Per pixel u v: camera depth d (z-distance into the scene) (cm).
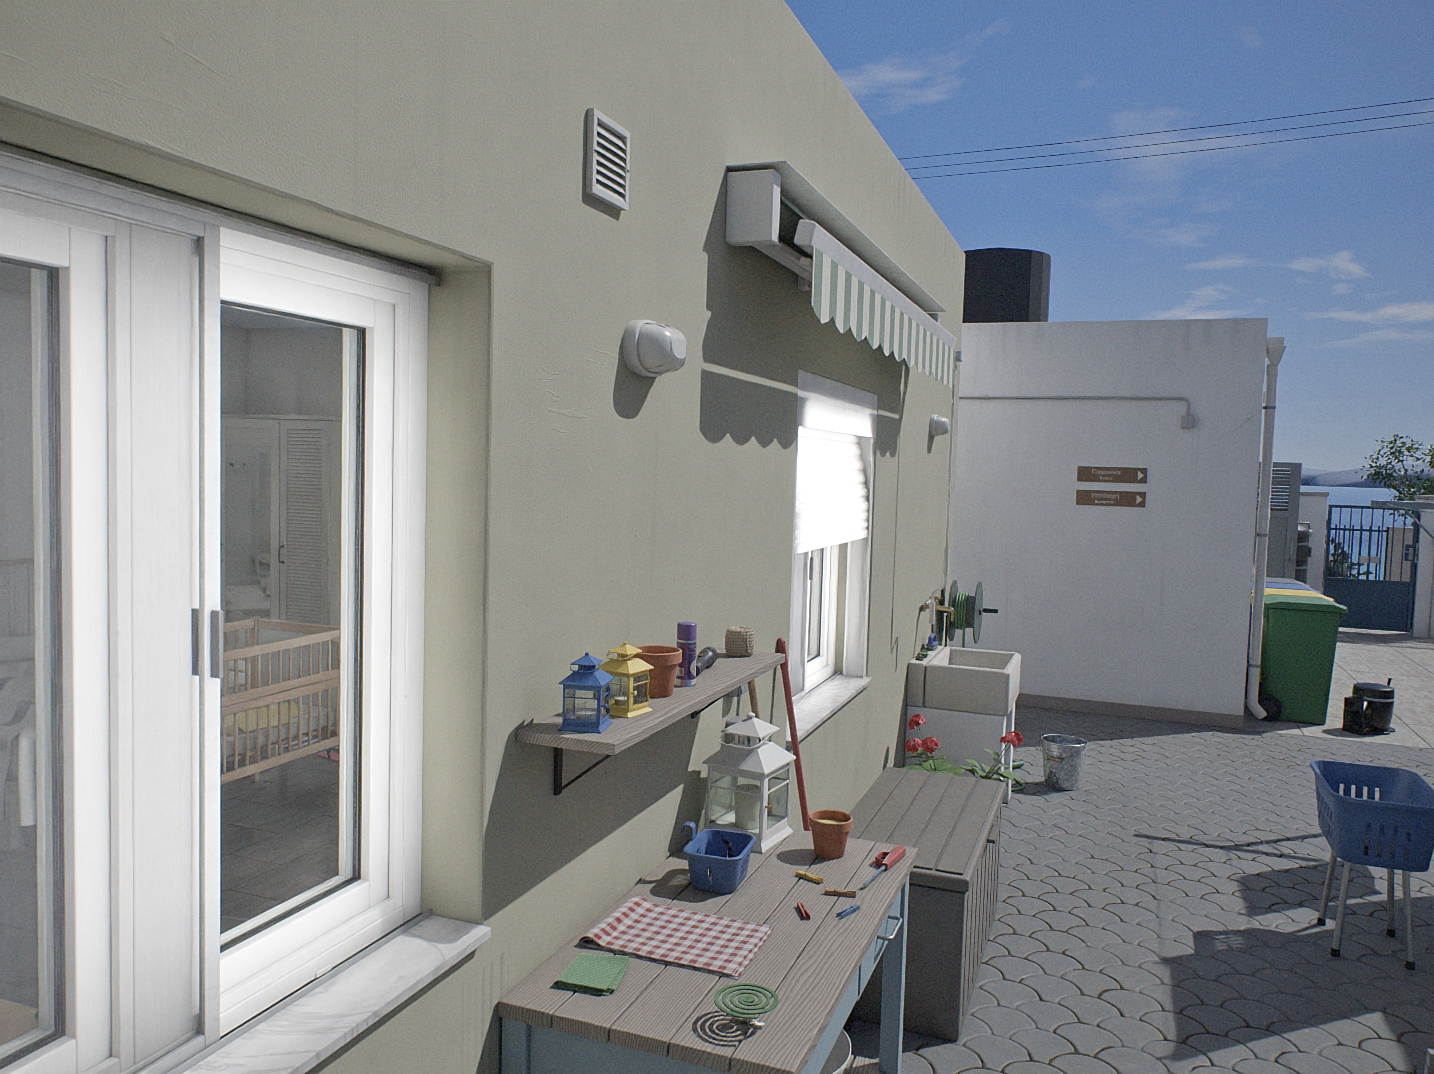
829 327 377.7
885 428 474.1
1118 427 802.2
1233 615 780.4
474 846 184.3
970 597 641.4
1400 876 497.0
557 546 202.9
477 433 180.1
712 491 278.1
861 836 372.8
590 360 211.6
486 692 182.5
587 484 213.0
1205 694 789.6
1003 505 834.8
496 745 186.2
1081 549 815.8
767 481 320.7
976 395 838.1
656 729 201.5
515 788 193.0
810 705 406.0
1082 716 806.7
